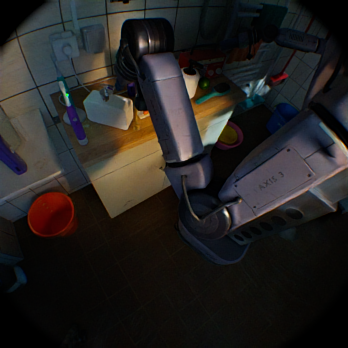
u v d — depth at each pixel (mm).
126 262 1156
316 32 1366
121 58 302
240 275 1207
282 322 1072
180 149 295
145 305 1047
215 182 335
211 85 858
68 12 509
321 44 634
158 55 276
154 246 1231
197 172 301
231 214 292
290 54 1603
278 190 244
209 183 331
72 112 474
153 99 292
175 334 986
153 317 1019
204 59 758
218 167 1633
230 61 1028
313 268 1285
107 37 656
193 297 1105
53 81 666
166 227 1306
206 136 1054
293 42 677
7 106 618
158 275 1145
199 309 1073
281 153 225
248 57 775
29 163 579
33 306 931
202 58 754
